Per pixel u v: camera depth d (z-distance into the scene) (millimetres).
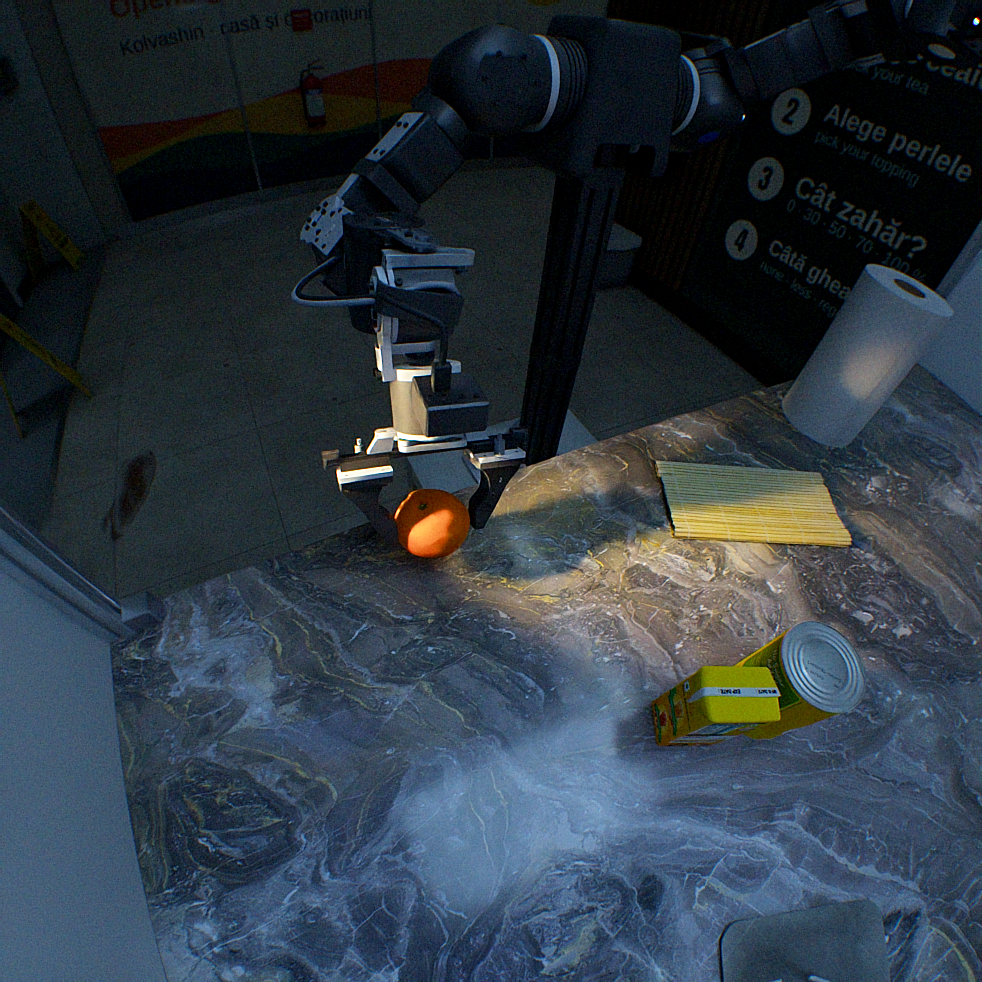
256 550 1433
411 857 320
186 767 347
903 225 1203
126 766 343
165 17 2041
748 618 440
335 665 404
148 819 321
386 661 408
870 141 1153
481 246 2800
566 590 454
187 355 2060
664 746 370
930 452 609
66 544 1425
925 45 229
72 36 1849
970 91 796
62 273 2792
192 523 1488
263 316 2257
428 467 1011
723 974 267
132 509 1516
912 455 600
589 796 348
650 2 1529
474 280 2502
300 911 295
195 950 272
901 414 660
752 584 463
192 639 412
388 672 403
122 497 1548
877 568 478
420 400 279
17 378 2013
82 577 349
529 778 355
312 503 1546
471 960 281
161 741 358
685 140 469
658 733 369
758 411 630
